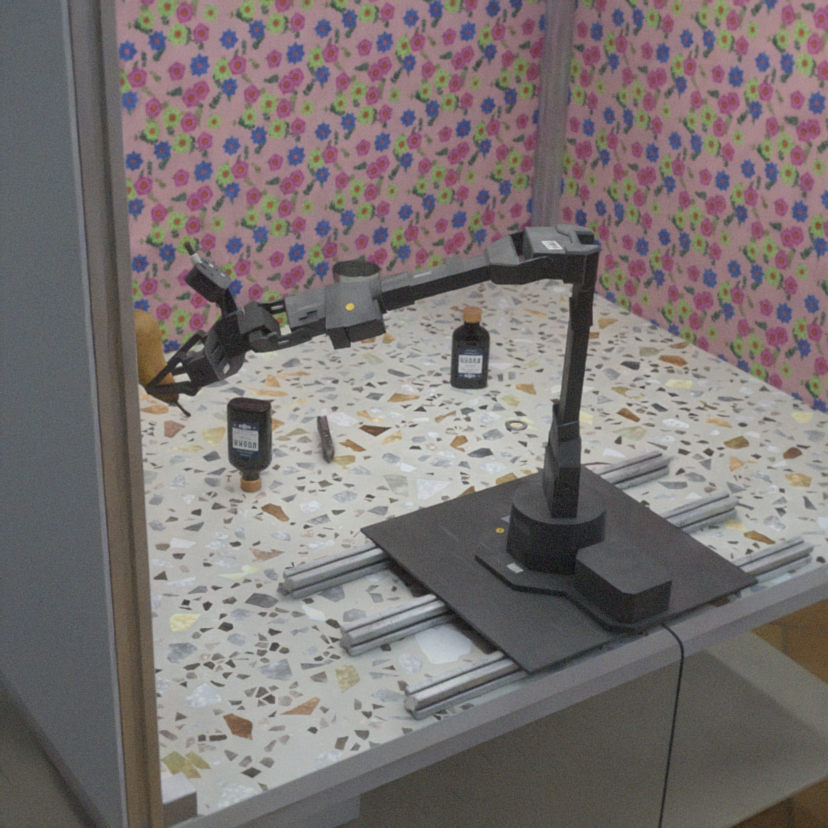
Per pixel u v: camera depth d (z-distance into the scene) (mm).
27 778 2363
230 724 1750
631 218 2805
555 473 1940
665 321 2792
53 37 1205
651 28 2644
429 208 2844
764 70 2449
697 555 2040
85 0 1187
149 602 1458
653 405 2520
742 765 2445
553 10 2804
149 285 2572
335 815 2276
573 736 2495
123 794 1538
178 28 2415
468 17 2721
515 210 2966
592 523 1956
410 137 2755
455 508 2129
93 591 1454
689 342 2751
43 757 2408
